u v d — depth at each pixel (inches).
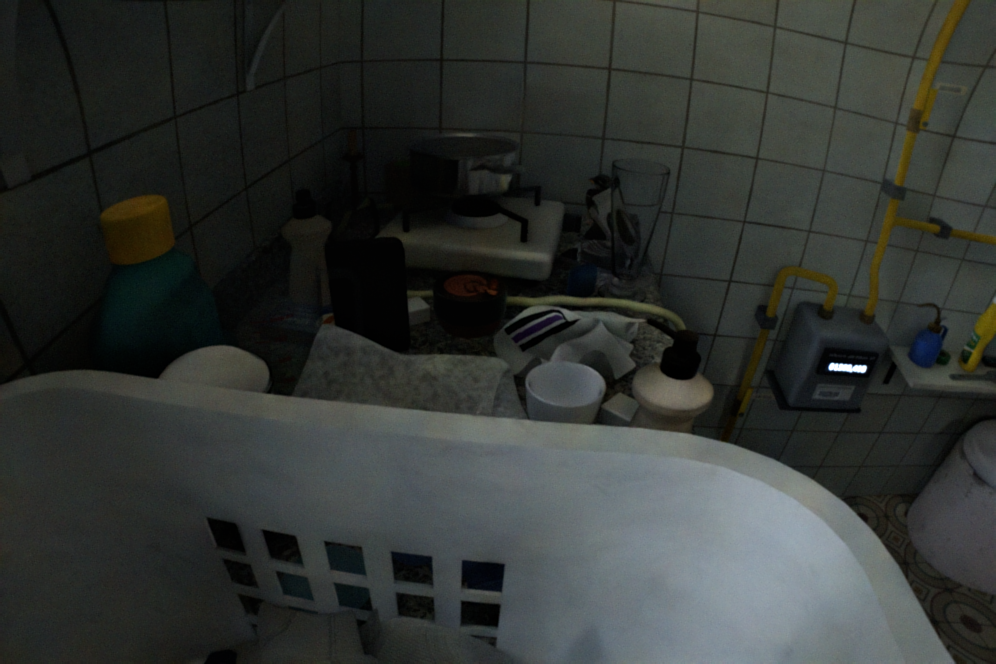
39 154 14.47
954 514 48.64
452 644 10.45
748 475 8.70
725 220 44.44
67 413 9.95
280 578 16.75
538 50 38.19
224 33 23.56
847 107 37.12
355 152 39.59
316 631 11.27
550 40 37.63
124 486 10.83
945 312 46.26
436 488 9.80
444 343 28.94
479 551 10.41
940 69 33.88
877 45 33.70
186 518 11.03
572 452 9.22
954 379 43.87
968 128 36.04
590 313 28.40
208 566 11.73
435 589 11.06
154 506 11.02
